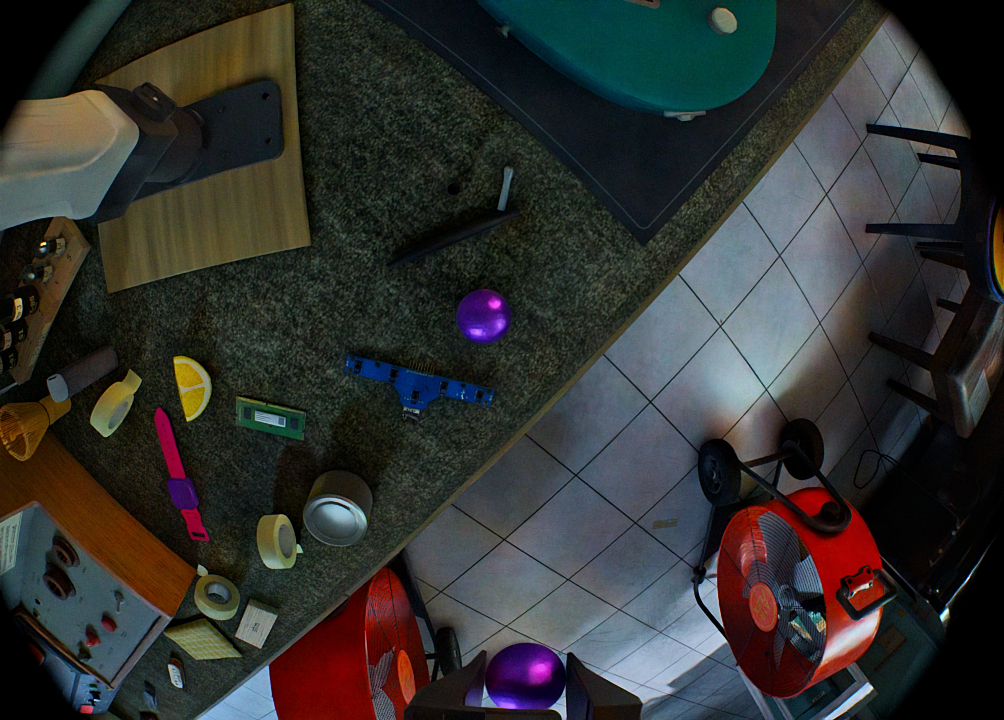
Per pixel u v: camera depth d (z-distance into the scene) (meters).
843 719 1.249
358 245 0.374
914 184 1.185
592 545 1.482
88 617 0.380
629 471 1.404
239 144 0.319
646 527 1.483
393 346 0.402
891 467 1.588
